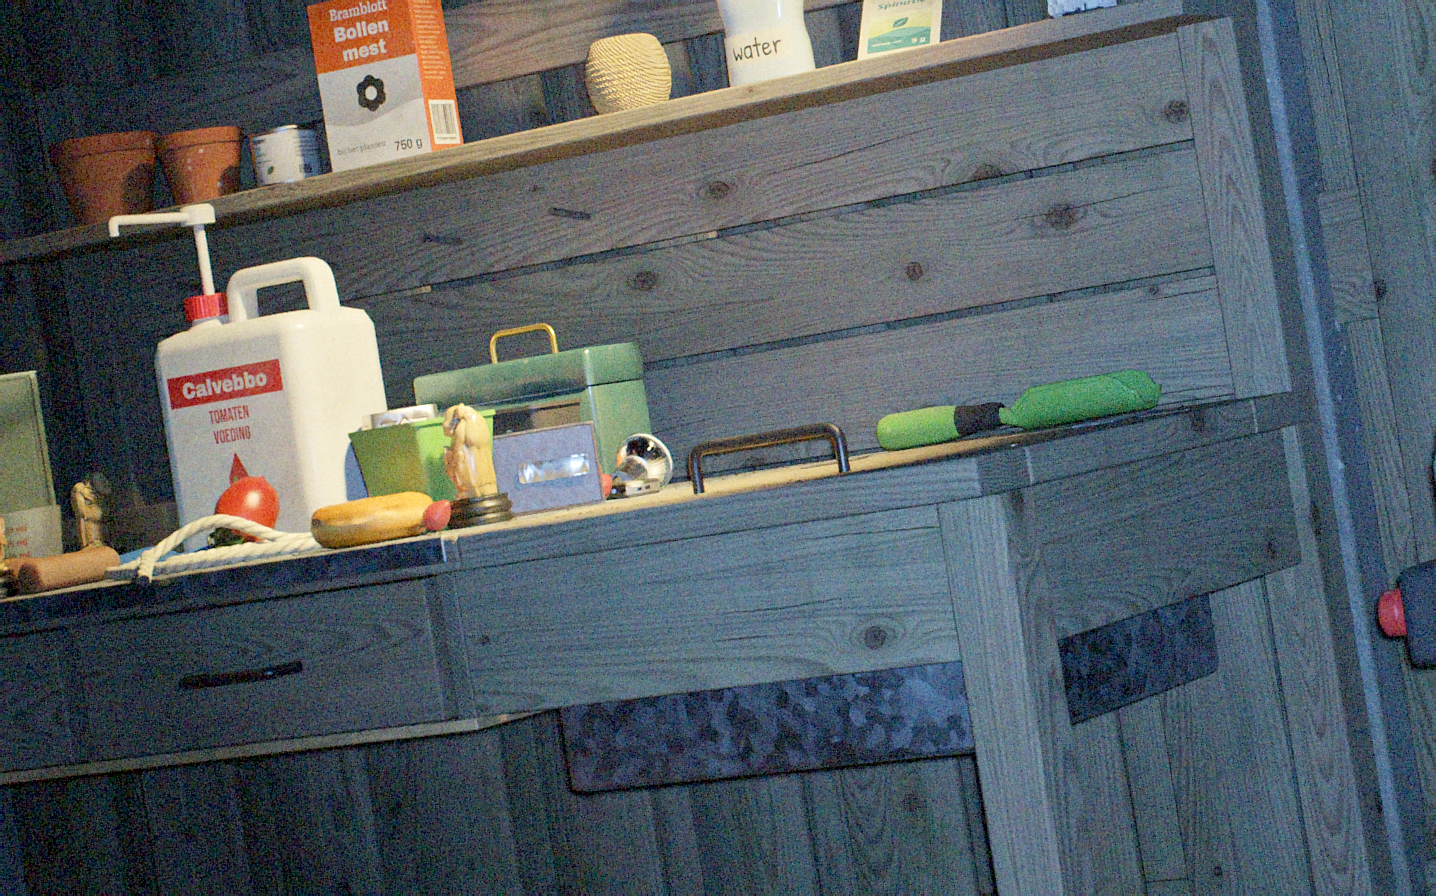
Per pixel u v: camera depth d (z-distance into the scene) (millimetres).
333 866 3675
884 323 3324
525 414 3021
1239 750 3174
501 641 2759
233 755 2895
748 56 3172
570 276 3395
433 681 2775
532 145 3237
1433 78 3045
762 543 2639
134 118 3639
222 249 3595
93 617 2904
